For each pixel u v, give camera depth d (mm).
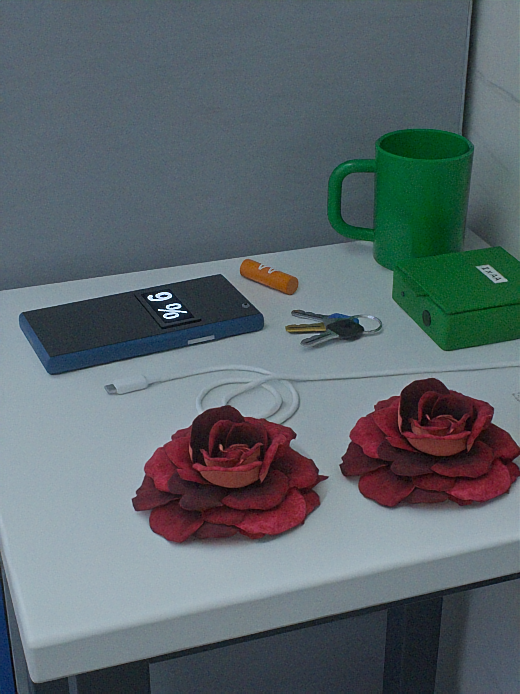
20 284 955
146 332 837
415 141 967
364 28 949
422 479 682
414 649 1168
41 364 826
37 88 888
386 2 945
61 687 1047
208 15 904
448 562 651
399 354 838
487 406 698
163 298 880
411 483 684
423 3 955
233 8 908
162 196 959
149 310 864
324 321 871
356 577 634
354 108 978
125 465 719
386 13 949
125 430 753
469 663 1203
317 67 951
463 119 1037
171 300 877
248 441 682
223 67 926
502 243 1005
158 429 754
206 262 972
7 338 859
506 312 841
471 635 1188
